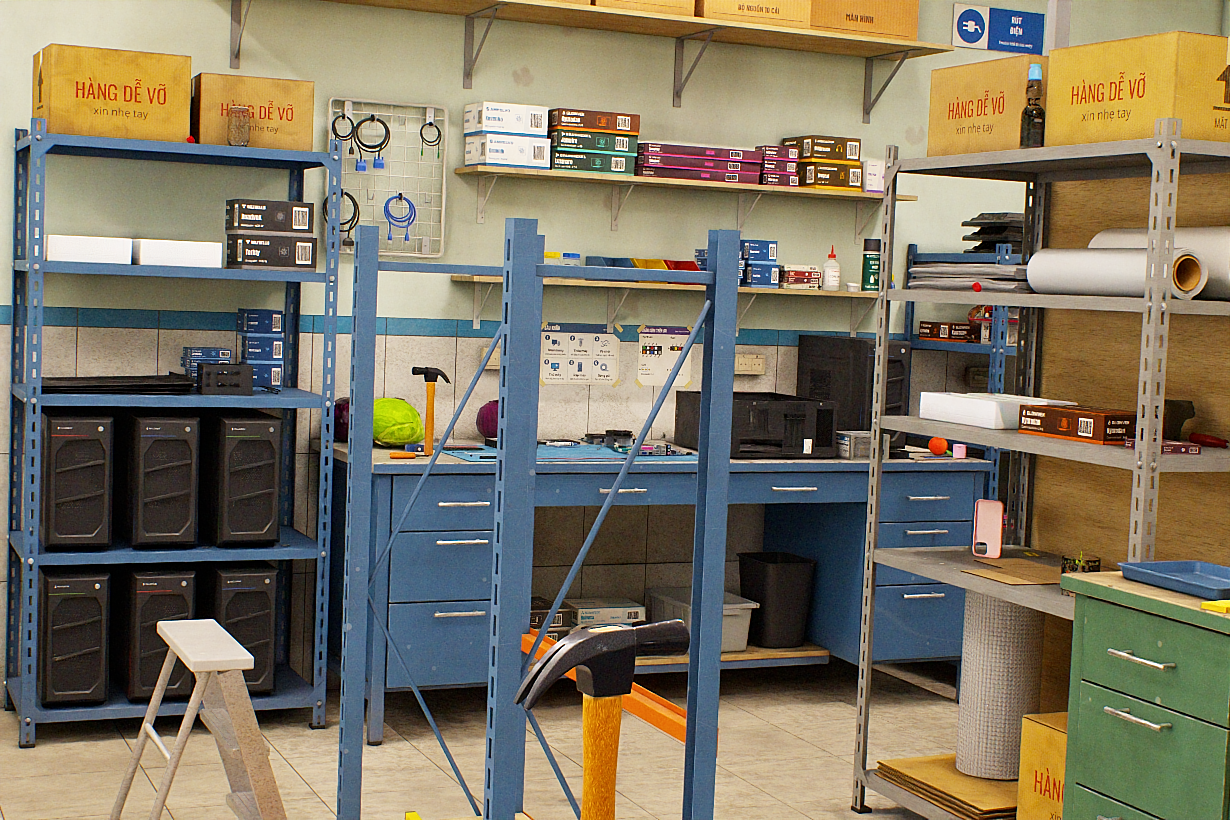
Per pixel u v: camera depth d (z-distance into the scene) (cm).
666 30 616.3
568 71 618.3
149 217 565.1
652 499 562.7
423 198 601.0
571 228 623.5
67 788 476.8
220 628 398.7
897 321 680.7
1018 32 691.5
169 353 571.1
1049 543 492.0
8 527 553.6
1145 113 394.1
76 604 521.6
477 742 541.5
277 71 577.7
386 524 528.8
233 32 570.6
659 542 647.3
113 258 514.9
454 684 542.7
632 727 567.8
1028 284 437.1
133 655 526.5
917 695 630.2
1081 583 360.4
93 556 518.0
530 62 612.4
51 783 480.7
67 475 517.6
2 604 556.6
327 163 536.0
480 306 612.0
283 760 512.7
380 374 599.9
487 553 541.6
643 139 631.8
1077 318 482.0
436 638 537.2
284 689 556.8
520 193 614.8
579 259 612.9
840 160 639.0
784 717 589.5
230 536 534.6
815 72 657.6
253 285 580.2
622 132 604.6
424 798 481.2
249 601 539.8
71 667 520.2
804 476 584.4
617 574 641.6
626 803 484.4
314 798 477.0
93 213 558.1
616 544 640.4
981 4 684.4
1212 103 391.6
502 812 286.9
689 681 303.0
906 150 676.1
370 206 593.8
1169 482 448.5
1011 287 435.9
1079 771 362.5
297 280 535.7
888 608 601.8
